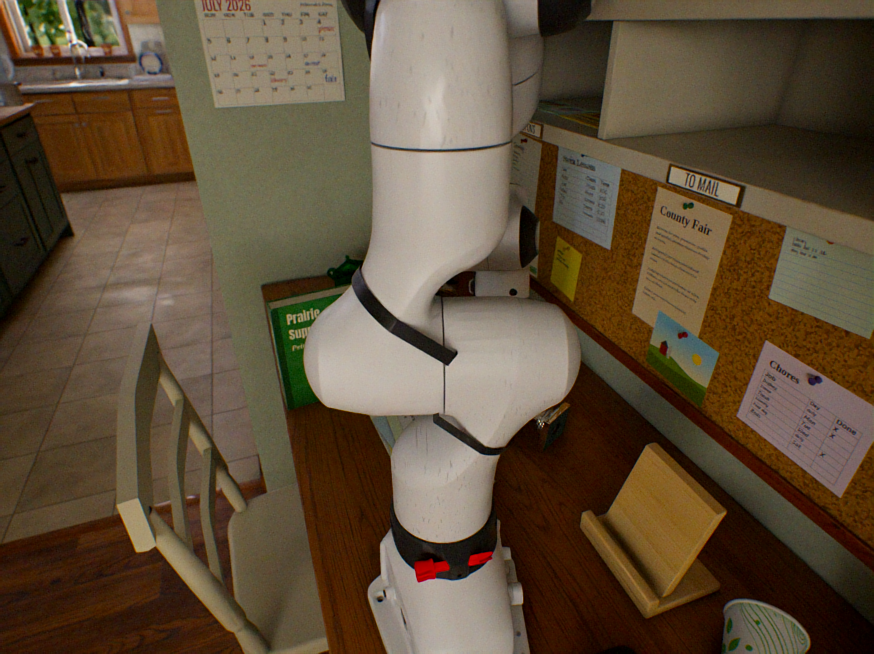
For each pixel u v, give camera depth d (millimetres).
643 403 939
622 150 514
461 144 366
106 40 5053
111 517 1708
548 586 659
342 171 1386
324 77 1262
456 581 554
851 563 628
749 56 557
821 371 609
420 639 539
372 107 385
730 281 706
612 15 494
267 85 1229
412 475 522
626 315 921
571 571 677
